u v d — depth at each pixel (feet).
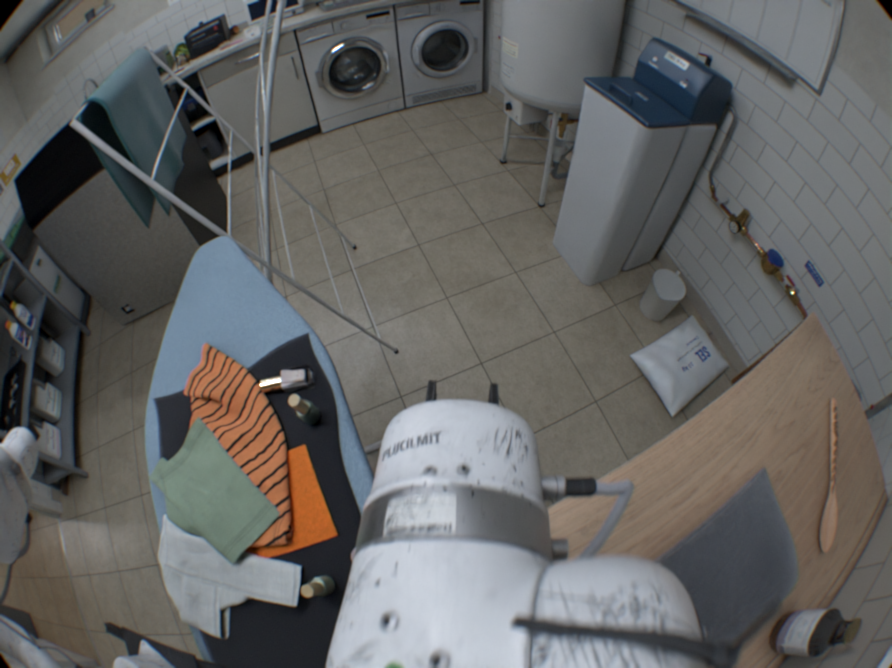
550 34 3.500
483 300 5.359
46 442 3.450
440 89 7.749
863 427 1.357
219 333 1.891
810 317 1.765
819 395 1.513
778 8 1.408
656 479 1.424
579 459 4.309
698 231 4.582
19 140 3.075
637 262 5.392
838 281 2.526
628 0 3.303
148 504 3.995
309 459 1.564
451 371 4.887
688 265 5.060
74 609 2.751
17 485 0.469
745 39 2.167
